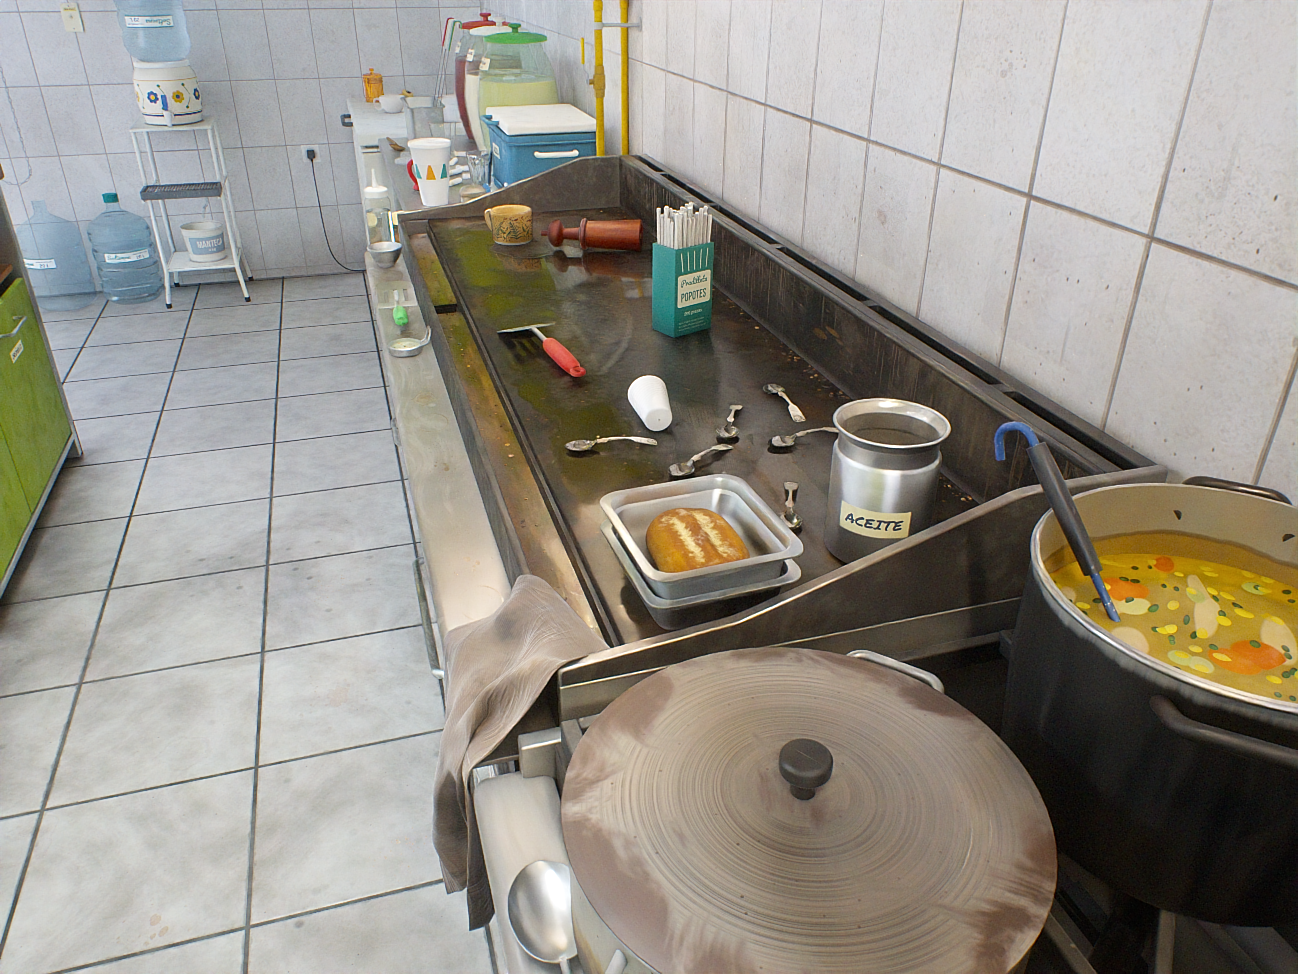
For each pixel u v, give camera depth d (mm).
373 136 3885
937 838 600
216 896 1772
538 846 814
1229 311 930
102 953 1671
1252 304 905
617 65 2725
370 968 1649
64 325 4422
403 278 2200
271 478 3162
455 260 2078
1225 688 581
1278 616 758
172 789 1996
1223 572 811
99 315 4543
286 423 3526
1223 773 604
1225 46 894
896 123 1429
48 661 2351
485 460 1260
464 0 4747
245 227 4928
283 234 4996
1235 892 647
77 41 4370
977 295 1301
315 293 4844
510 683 905
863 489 1005
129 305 4670
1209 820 623
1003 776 649
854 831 604
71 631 2454
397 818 1933
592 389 1476
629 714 700
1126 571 811
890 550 932
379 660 2359
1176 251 979
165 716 2185
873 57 1463
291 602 2566
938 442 979
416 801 1971
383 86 4817
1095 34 1041
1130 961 809
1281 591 787
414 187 2991
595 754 665
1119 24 1008
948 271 1357
